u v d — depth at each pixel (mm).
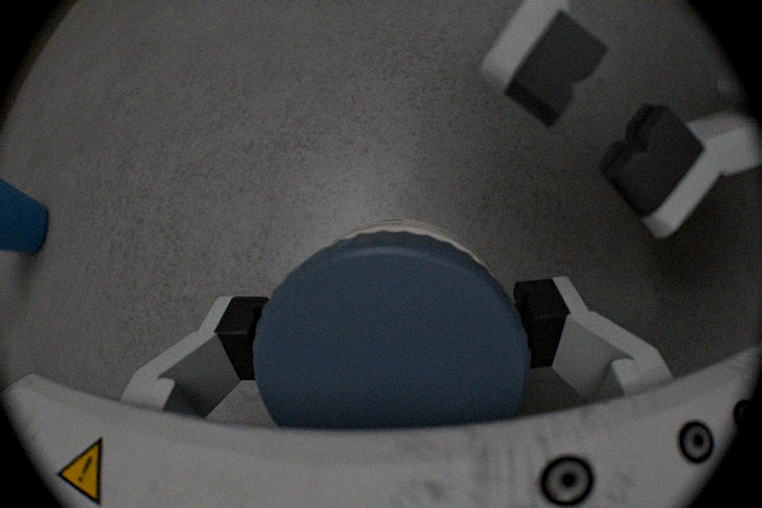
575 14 222
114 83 257
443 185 203
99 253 221
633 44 212
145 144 234
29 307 223
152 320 206
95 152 242
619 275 182
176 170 225
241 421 188
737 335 160
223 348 84
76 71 278
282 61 233
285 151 217
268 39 240
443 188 203
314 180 211
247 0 255
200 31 253
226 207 214
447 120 211
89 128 250
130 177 229
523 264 190
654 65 207
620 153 52
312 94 224
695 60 205
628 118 200
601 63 210
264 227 209
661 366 53
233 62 239
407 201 203
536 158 201
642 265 181
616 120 201
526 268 190
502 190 199
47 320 217
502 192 199
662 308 175
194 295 206
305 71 229
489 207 198
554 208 194
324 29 236
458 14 228
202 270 208
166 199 221
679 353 167
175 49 253
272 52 236
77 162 243
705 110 195
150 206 222
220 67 239
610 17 219
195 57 246
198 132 229
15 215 186
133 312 208
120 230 222
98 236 224
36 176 253
